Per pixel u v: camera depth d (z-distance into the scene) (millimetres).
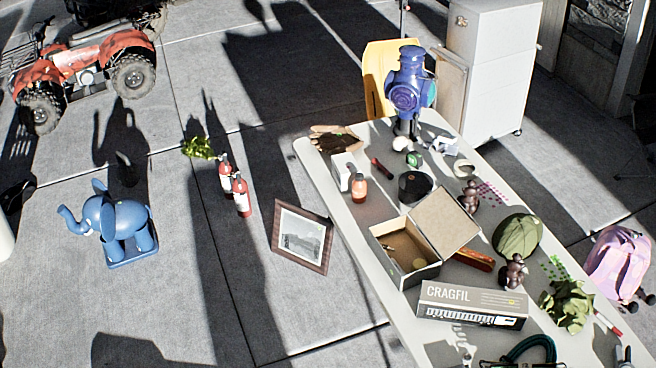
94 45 3845
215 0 5875
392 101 2149
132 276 2682
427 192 1909
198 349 2334
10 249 2787
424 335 1534
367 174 2127
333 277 2654
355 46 4678
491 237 1832
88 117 3971
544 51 4197
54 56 3703
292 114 3822
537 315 1555
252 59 4552
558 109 3819
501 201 1974
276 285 2625
